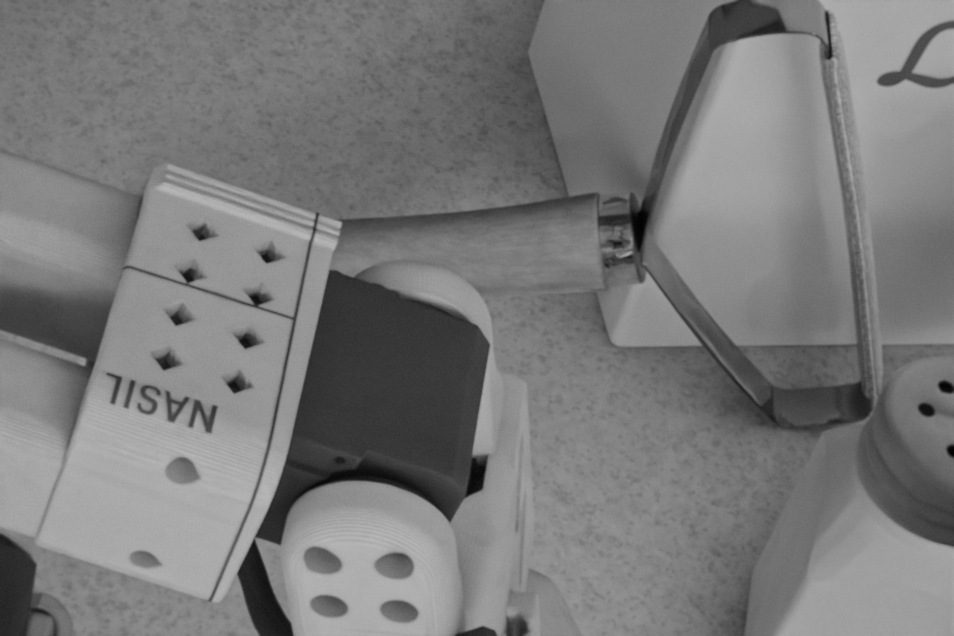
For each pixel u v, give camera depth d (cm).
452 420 37.5
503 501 40.9
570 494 65.7
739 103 62.9
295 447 36.6
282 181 70.6
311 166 71.2
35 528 36.9
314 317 37.5
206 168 70.3
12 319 39.0
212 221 38.0
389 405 37.3
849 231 63.3
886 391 57.1
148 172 69.8
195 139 70.9
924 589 57.8
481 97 74.4
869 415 68.1
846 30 61.7
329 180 71.0
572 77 72.1
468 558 40.0
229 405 36.0
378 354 37.8
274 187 70.4
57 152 69.6
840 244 67.7
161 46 73.0
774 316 69.5
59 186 38.6
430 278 39.2
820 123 64.0
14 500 36.5
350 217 70.3
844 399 68.9
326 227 38.4
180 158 70.4
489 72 75.2
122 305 36.4
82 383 36.5
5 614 43.4
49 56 71.8
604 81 69.6
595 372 68.6
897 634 59.0
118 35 72.9
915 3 61.4
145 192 38.7
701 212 65.7
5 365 36.2
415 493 36.9
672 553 65.2
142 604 60.9
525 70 75.5
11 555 44.1
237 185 70.2
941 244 68.5
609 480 66.3
